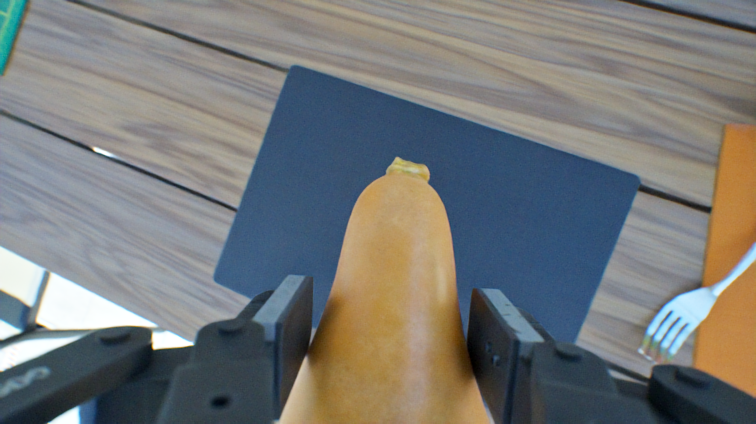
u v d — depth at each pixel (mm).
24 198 446
